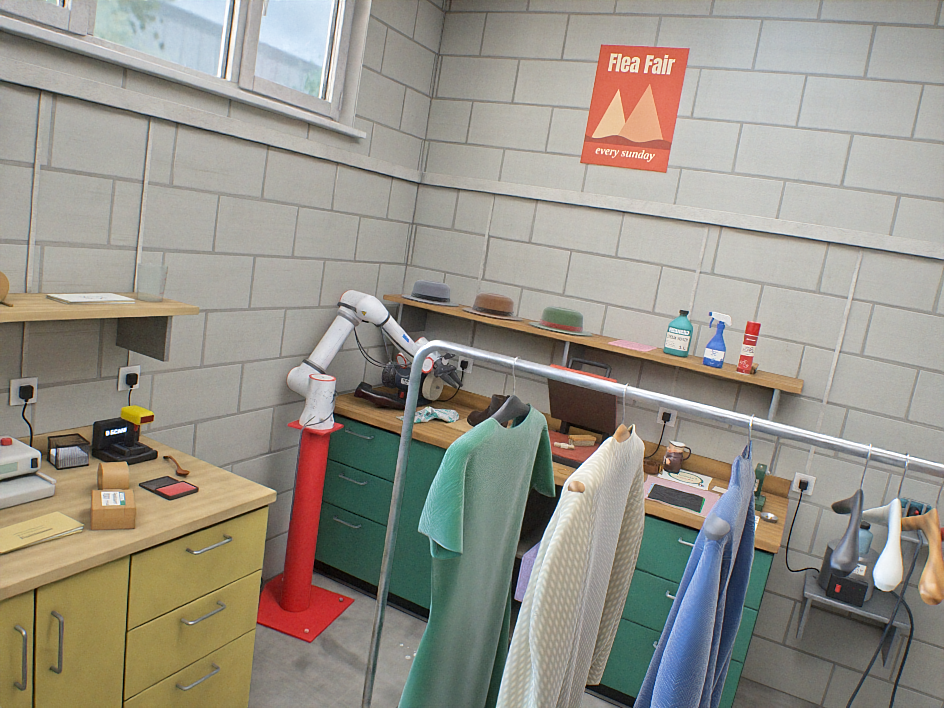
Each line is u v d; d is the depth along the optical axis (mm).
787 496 3054
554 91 3427
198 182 2537
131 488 2083
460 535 1299
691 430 3247
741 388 3132
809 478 3014
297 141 2893
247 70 2693
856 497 1189
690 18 3109
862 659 2970
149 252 2421
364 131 3312
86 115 2104
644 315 3309
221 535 2088
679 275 3221
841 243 2887
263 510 2236
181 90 2382
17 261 2018
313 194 3099
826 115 2888
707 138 3118
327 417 3025
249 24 2649
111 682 1823
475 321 3722
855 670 2987
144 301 2247
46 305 1923
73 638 1688
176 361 2631
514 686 1287
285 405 3248
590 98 3347
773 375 2982
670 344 3086
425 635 1405
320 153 3033
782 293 3023
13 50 1869
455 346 1550
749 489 1306
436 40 3661
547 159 3471
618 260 3346
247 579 2238
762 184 3027
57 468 2115
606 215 3357
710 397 3197
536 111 3478
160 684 1987
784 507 2923
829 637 3028
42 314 1836
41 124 1979
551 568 1197
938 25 2672
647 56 3204
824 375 2969
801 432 1240
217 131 2524
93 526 1792
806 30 2895
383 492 3286
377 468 3292
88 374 2312
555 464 3015
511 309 3429
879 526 2909
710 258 3152
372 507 3322
